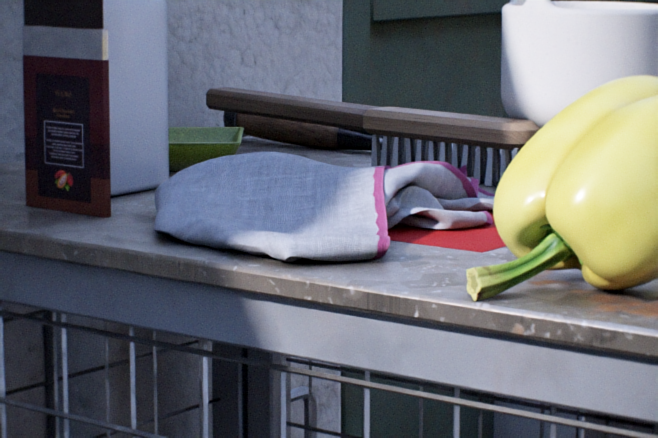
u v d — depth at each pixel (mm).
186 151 1152
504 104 1130
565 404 759
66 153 996
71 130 991
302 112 1204
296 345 844
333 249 848
